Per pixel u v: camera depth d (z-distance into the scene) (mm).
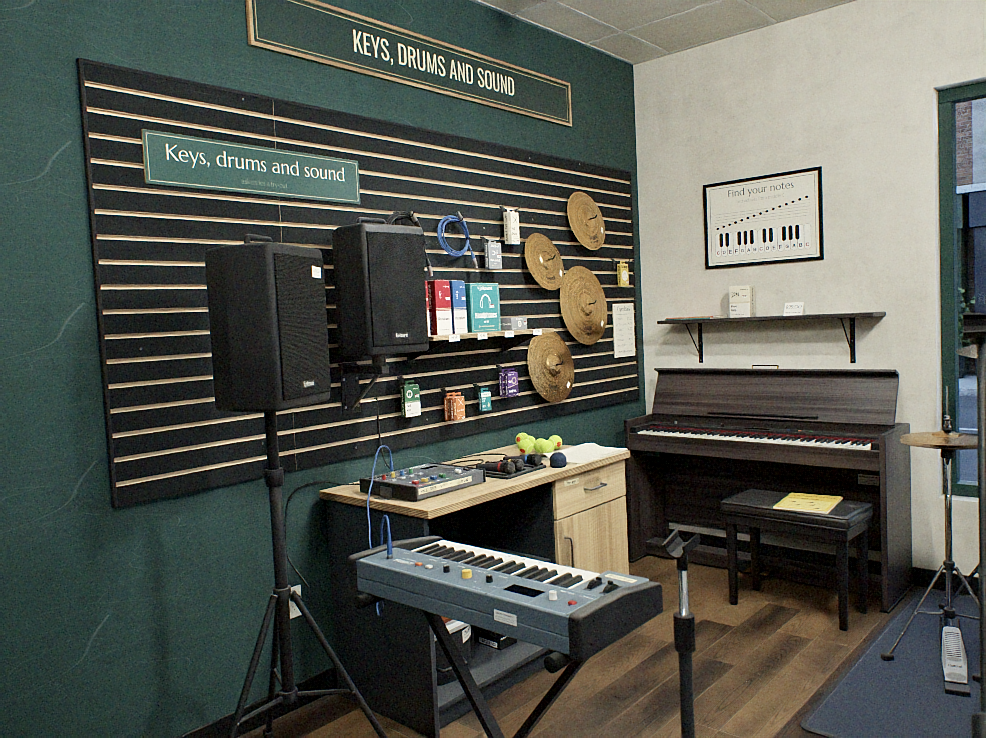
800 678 2970
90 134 2371
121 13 2443
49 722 2297
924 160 3710
